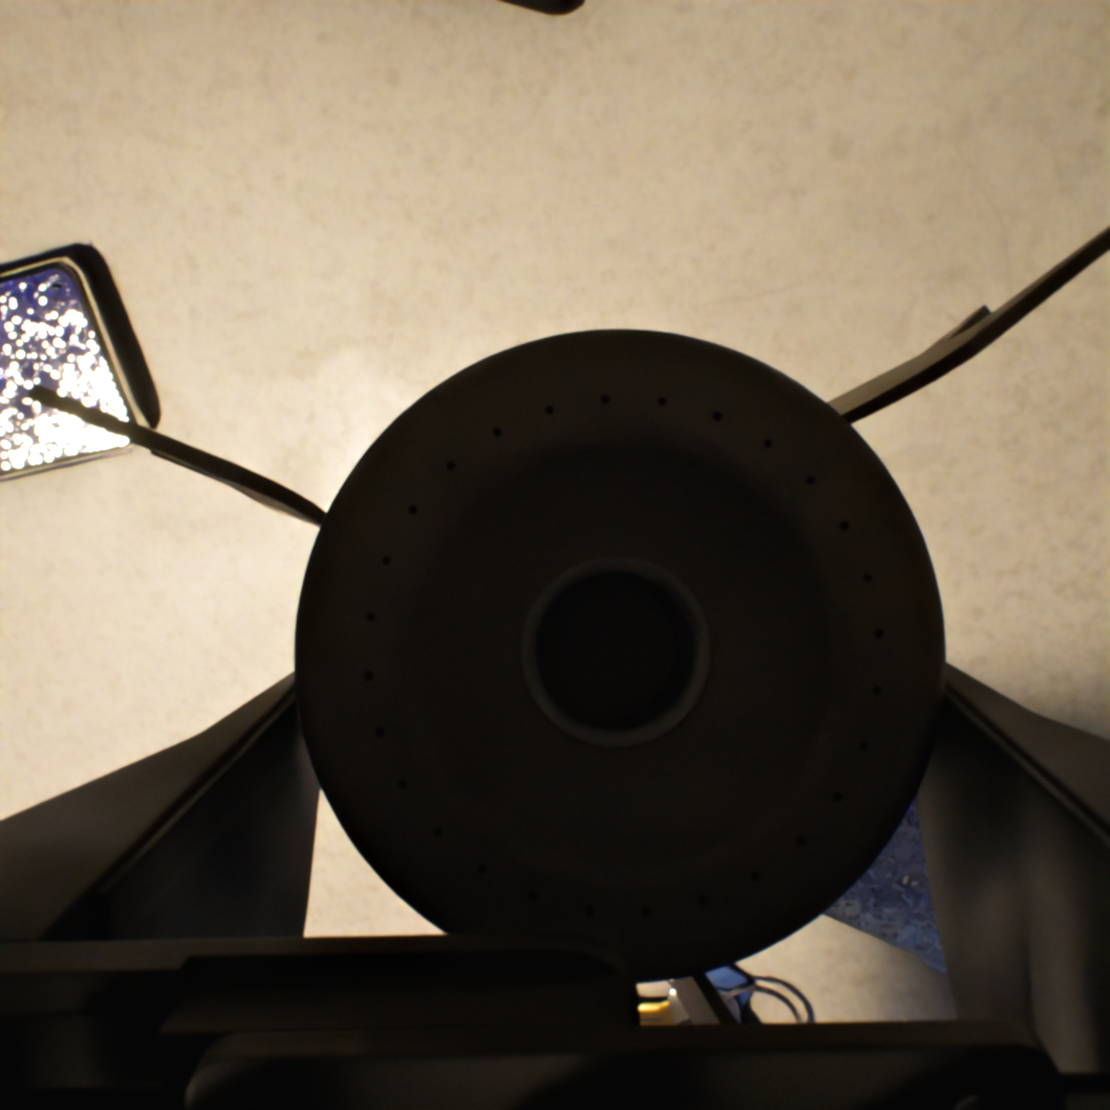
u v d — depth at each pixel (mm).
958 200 392
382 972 105
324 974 105
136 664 527
